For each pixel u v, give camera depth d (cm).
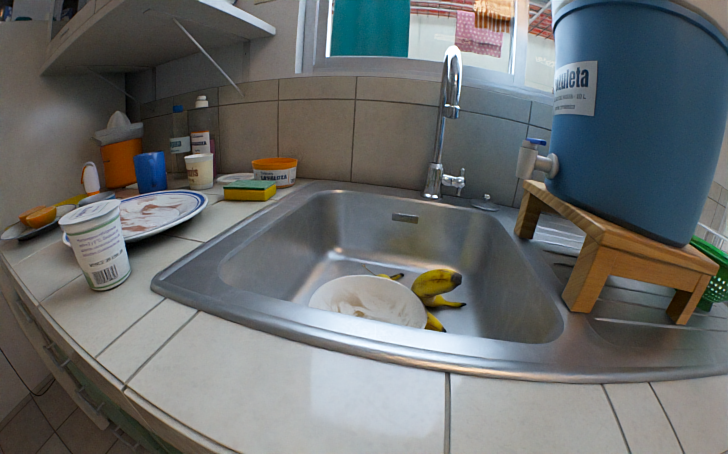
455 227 53.5
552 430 11.5
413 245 57.1
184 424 11.4
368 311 42.1
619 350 16.1
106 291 20.3
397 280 53.8
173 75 62.5
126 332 16.4
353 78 53.6
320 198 54.9
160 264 25.9
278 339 18.4
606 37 13.4
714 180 31.8
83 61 35.9
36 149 38.1
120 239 21.1
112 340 15.3
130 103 70.1
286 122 61.7
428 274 34.3
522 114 47.6
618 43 12.5
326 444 11.7
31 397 61.6
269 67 57.0
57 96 39.2
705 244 23.0
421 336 19.1
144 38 37.4
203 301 20.5
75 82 43.1
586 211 22.1
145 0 22.8
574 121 21.0
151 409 11.7
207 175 54.8
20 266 20.8
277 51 54.7
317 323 19.8
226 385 14.3
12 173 32.3
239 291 22.6
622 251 17.7
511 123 49.2
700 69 7.0
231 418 12.4
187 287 22.3
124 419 42.2
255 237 34.0
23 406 55.1
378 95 54.1
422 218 54.6
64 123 44.7
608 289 25.7
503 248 41.1
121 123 54.3
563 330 19.4
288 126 62.0
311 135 61.8
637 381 12.9
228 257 28.8
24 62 24.5
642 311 21.1
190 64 60.0
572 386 14.1
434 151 51.4
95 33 26.0
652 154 14.0
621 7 10.3
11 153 30.6
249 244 32.7
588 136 19.6
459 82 29.9
